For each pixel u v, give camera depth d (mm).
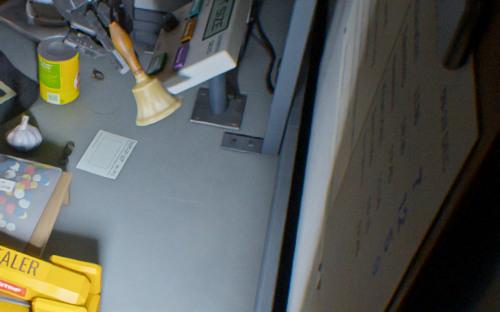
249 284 1207
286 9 1669
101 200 1329
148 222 1294
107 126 1448
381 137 442
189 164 1378
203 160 1384
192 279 1216
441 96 328
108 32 1231
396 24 604
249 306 1181
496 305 279
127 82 1528
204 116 1451
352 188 503
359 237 443
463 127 287
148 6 1526
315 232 912
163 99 1213
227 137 1414
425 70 368
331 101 1046
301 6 1157
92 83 1529
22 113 1477
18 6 1679
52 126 1452
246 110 1466
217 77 1394
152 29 1563
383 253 374
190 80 1290
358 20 878
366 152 480
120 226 1290
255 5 1682
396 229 358
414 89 383
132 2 1701
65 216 1308
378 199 413
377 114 470
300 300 922
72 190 1345
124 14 1225
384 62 624
